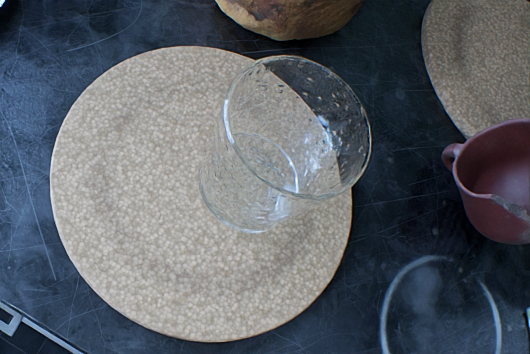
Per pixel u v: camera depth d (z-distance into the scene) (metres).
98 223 0.300
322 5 0.293
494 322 0.289
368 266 0.300
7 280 0.304
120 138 0.312
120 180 0.306
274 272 0.291
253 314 0.286
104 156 0.310
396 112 0.325
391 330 0.291
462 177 0.293
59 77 0.334
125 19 0.344
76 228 0.300
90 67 0.336
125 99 0.318
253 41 0.339
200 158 0.308
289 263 0.292
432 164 0.315
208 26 0.342
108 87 0.321
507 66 0.323
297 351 0.290
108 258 0.295
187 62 0.324
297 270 0.291
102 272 0.294
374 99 0.327
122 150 0.310
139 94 0.319
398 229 0.305
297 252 0.293
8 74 0.336
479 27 0.331
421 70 0.333
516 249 0.300
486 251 0.300
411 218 0.307
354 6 0.302
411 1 0.348
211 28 0.342
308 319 0.294
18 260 0.307
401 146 0.319
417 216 0.307
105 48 0.339
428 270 0.299
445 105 0.322
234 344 0.292
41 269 0.305
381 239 0.304
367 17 0.344
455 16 0.333
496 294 0.293
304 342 0.291
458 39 0.328
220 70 0.322
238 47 0.338
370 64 0.334
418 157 0.317
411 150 0.318
